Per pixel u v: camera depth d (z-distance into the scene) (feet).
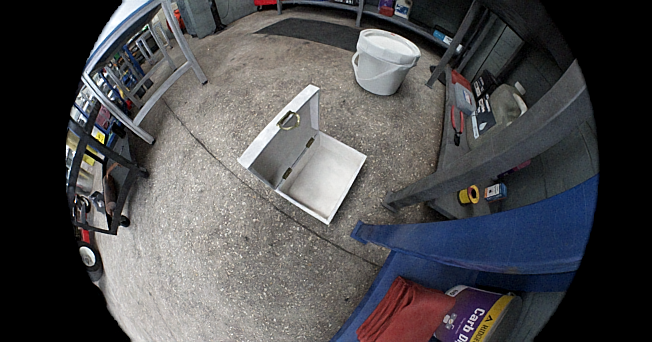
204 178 1.635
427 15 3.384
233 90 2.264
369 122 2.138
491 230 0.217
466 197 1.017
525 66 0.765
